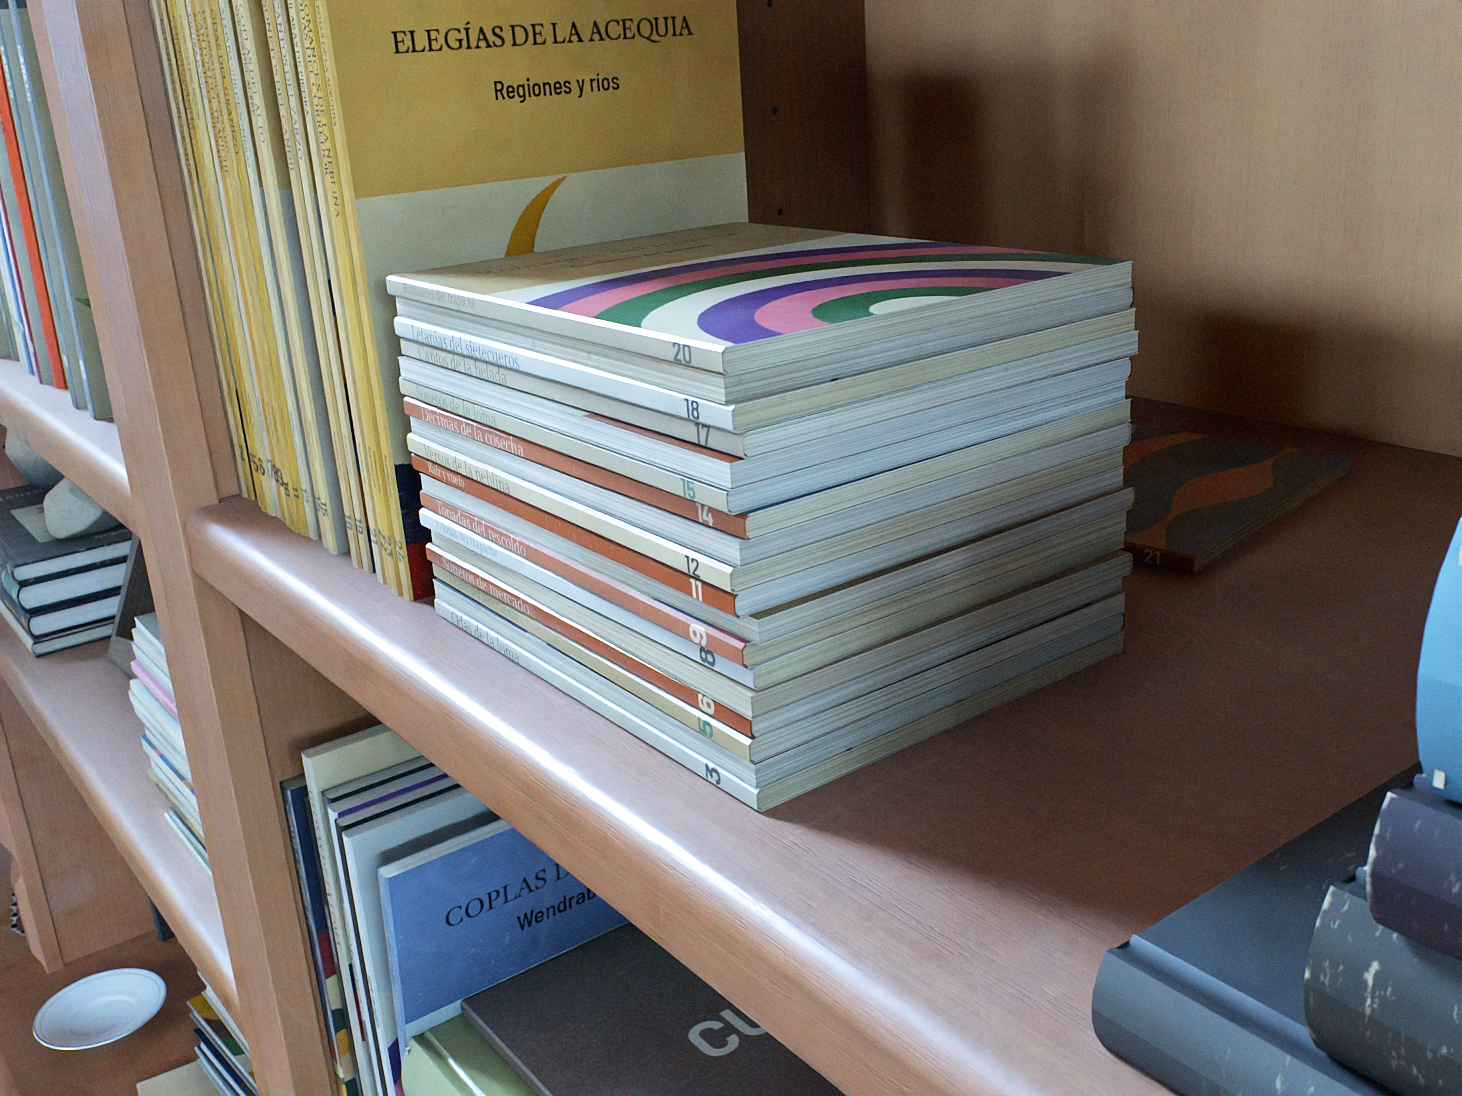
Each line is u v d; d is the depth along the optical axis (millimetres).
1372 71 527
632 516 335
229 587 543
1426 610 405
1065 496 363
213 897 827
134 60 527
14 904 1689
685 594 327
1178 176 605
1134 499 379
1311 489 501
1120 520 377
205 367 573
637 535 331
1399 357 546
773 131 714
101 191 533
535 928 610
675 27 471
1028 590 359
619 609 352
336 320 462
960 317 325
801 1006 276
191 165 539
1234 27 567
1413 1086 195
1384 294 545
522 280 389
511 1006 591
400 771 613
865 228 764
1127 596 429
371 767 612
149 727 855
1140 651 391
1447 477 515
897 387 317
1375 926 196
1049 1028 247
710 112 487
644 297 350
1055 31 638
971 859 299
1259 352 595
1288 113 558
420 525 458
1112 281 354
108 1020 1463
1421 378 541
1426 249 528
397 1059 613
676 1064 551
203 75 499
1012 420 344
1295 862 257
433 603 459
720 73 486
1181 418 612
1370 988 195
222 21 472
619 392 324
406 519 454
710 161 492
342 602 466
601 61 458
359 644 440
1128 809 314
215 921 804
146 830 906
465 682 400
